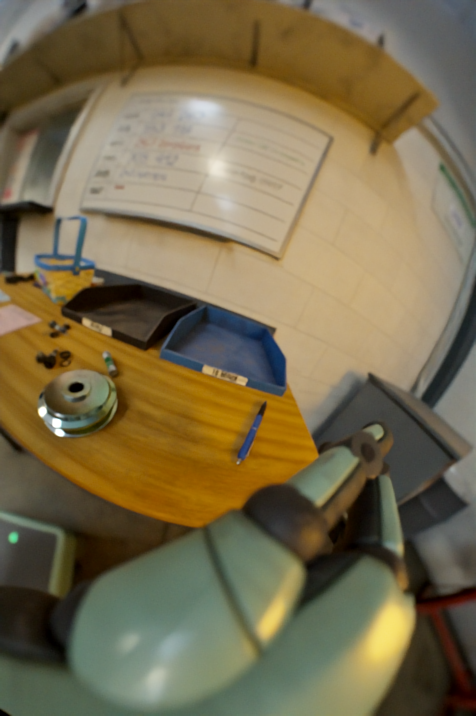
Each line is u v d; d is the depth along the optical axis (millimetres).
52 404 81
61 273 206
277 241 497
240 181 393
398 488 293
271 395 304
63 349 159
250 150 330
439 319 633
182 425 168
